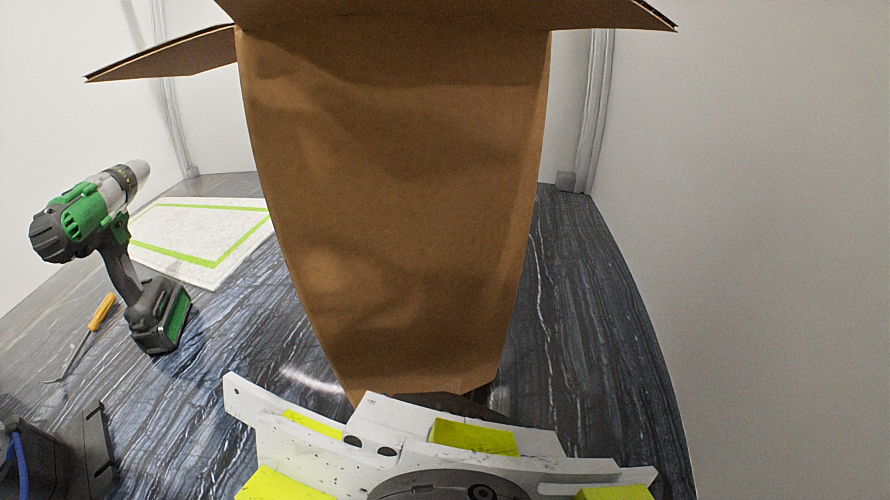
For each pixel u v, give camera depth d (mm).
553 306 335
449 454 70
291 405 96
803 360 78
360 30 76
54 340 198
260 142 81
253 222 504
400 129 101
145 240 459
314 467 71
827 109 61
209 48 74
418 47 86
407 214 122
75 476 83
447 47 90
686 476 142
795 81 80
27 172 237
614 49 411
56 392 140
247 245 437
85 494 77
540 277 379
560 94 530
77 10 224
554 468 80
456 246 143
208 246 436
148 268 382
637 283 354
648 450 175
